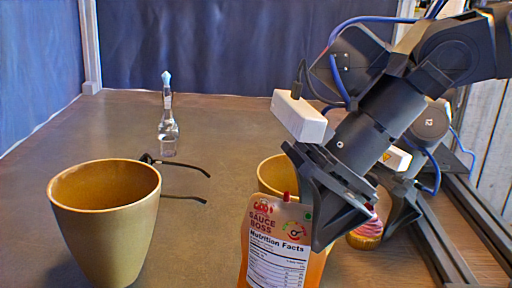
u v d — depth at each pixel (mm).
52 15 1199
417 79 410
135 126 1193
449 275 628
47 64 1195
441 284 646
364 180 463
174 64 1460
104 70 1481
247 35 1413
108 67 1474
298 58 1443
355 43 436
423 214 786
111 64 1468
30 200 826
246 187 912
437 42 401
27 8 1073
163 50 1444
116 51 1447
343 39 438
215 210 826
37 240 716
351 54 437
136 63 1471
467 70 395
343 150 451
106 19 1412
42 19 1151
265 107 1397
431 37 401
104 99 1393
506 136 1936
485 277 688
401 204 664
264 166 677
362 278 672
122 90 1490
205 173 939
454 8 730
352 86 442
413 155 696
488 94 1861
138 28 1426
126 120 1231
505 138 1940
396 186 659
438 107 640
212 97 1466
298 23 1399
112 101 1379
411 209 707
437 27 415
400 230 797
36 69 1133
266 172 685
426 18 457
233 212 822
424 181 979
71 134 1122
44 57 1173
